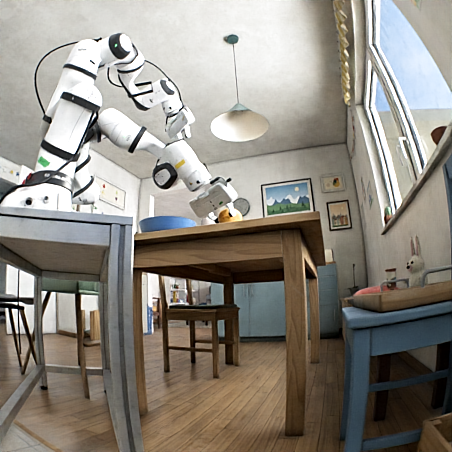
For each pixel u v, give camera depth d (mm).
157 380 1571
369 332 426
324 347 2433
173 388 1419
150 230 1165
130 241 479
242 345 3012
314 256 1608
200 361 2196
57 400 979
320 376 1493
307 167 3889
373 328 430
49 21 1561
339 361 1794
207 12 1783
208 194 978
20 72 2026
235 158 4279
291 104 2993
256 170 4150
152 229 1160
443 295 401
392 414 750
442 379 680
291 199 3866
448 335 366
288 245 935
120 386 409
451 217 701
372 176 2341
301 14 1763
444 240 904
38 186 560
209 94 2833
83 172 1160
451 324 369
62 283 1392
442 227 917
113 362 416
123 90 2647
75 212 449
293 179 3925
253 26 1933
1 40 1541
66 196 613
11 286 2585
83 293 1408
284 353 2372
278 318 3139
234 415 1018
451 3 374
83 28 1750
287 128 3481
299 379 818
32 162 3856
